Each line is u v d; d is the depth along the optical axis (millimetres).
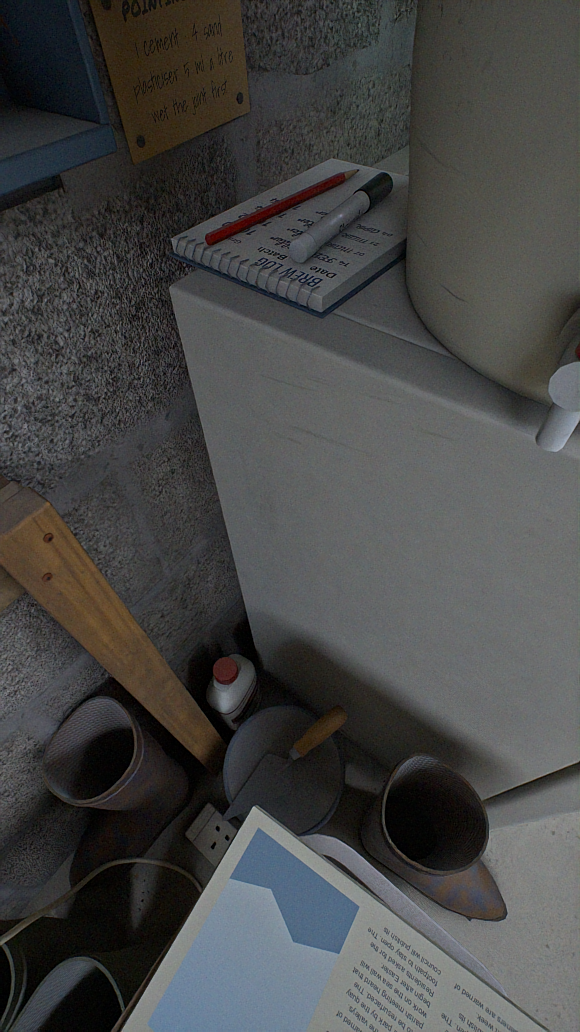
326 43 431
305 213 378
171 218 393
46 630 511
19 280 323
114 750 737
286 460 398
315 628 624
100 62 298
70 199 324
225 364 362
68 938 597
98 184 332
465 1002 302
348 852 463
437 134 210
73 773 641
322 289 308
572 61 150
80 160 237
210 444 465
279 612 673
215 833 824
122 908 792
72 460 431
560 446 202
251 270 327
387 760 841
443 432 274
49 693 566
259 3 362
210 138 386
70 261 344
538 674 375
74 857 781
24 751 584
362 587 464
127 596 600
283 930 326
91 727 658
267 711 808
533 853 816
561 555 279
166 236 397
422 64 209
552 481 250
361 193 360
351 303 321
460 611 385
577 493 245
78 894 805
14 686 513
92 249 353
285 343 306
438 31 191
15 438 376
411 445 296
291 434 369
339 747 770
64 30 214
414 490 322
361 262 327
